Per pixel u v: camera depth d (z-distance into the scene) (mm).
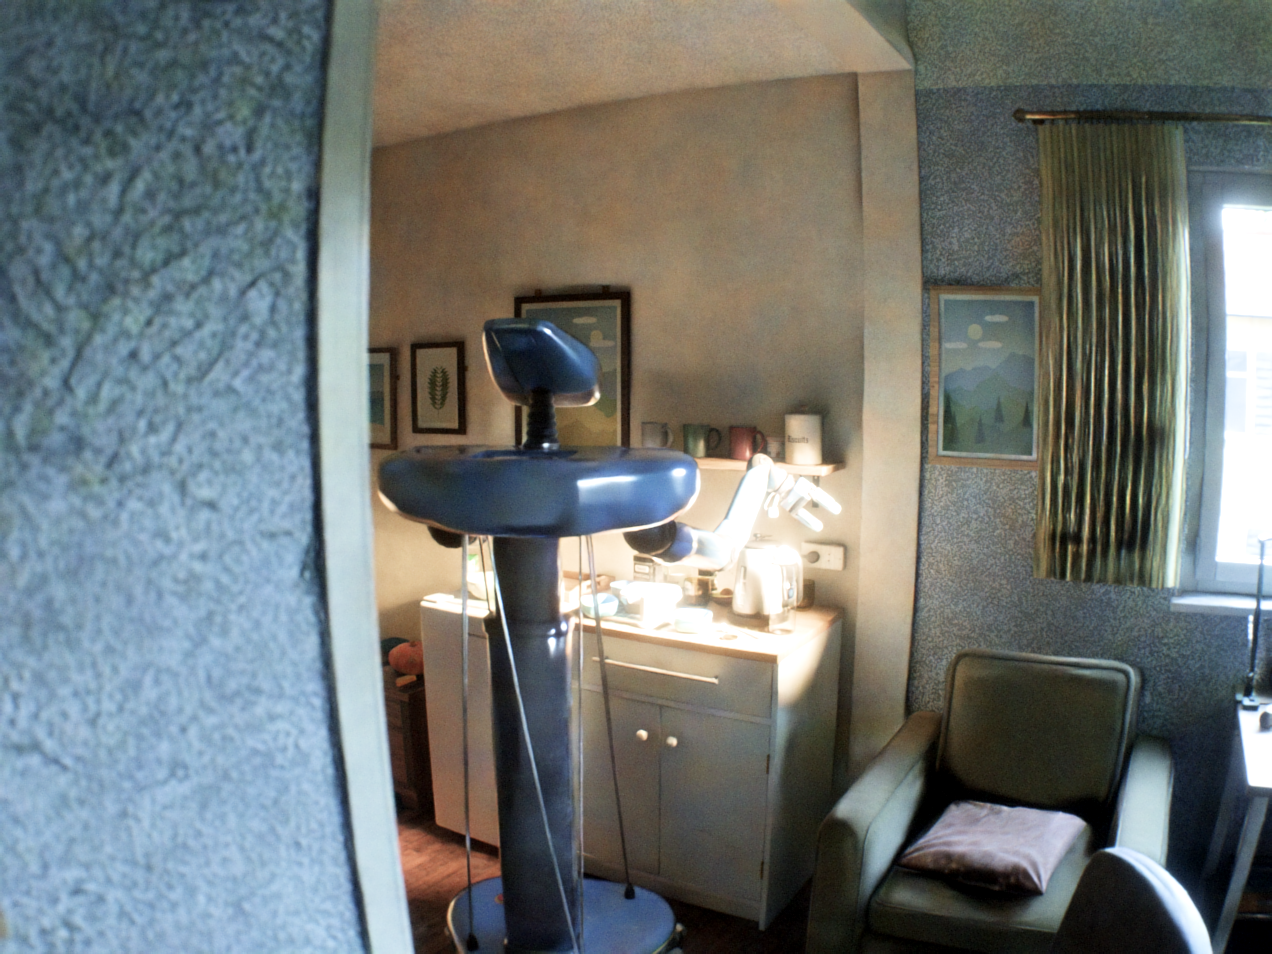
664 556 2079
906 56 2455
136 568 687
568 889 1922
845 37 2279
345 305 859
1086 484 2361
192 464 734
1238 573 2241
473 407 3478
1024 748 2254
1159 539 2278
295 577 838
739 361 2922
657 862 2654
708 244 2934
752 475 2514
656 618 2629
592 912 2163
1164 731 2330
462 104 3027
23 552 597
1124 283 2263
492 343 1867
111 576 666
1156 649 2334
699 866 2580
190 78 688
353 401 877
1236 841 2208
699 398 3004
